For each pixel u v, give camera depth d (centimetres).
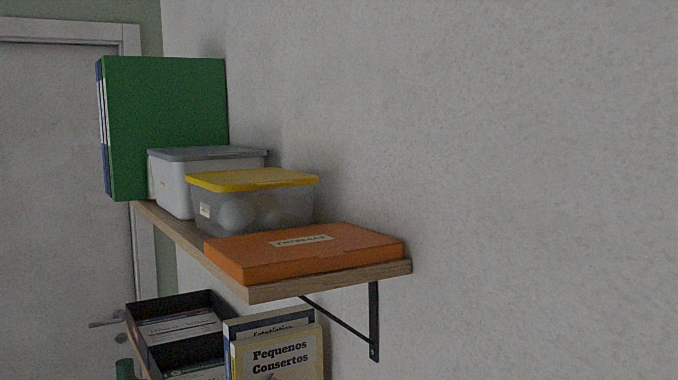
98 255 204.3
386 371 84.6
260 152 110.3
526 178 57.1
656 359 46.5
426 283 73.8
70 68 192.8
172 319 158.2
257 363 93.3
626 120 47.0
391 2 75.3
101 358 209.0
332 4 89.6
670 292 44.9
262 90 119.7
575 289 53.0
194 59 135.8
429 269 72.9
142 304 159.2
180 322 156.0
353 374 94.1
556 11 52.2
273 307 125.1
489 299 63.5
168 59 132.8
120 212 206.4
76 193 198.3
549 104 53.8
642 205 46.4
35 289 195.3
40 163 191.6
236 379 91.8
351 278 71.3
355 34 84.2
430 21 68.4
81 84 195.1
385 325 83.7
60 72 191.5
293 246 74.3
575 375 53.9
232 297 152.4
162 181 114.8
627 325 48.5
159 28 200.6
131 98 129.7
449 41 65.7
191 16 164.7
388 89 77.7
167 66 132.8
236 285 68.1
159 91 132.6
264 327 96.5
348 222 91.1
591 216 50.8
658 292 45.8
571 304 53.6
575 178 51.9
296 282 67.4
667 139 44.1
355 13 83.7
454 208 67.5
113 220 205.5
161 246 209.9
